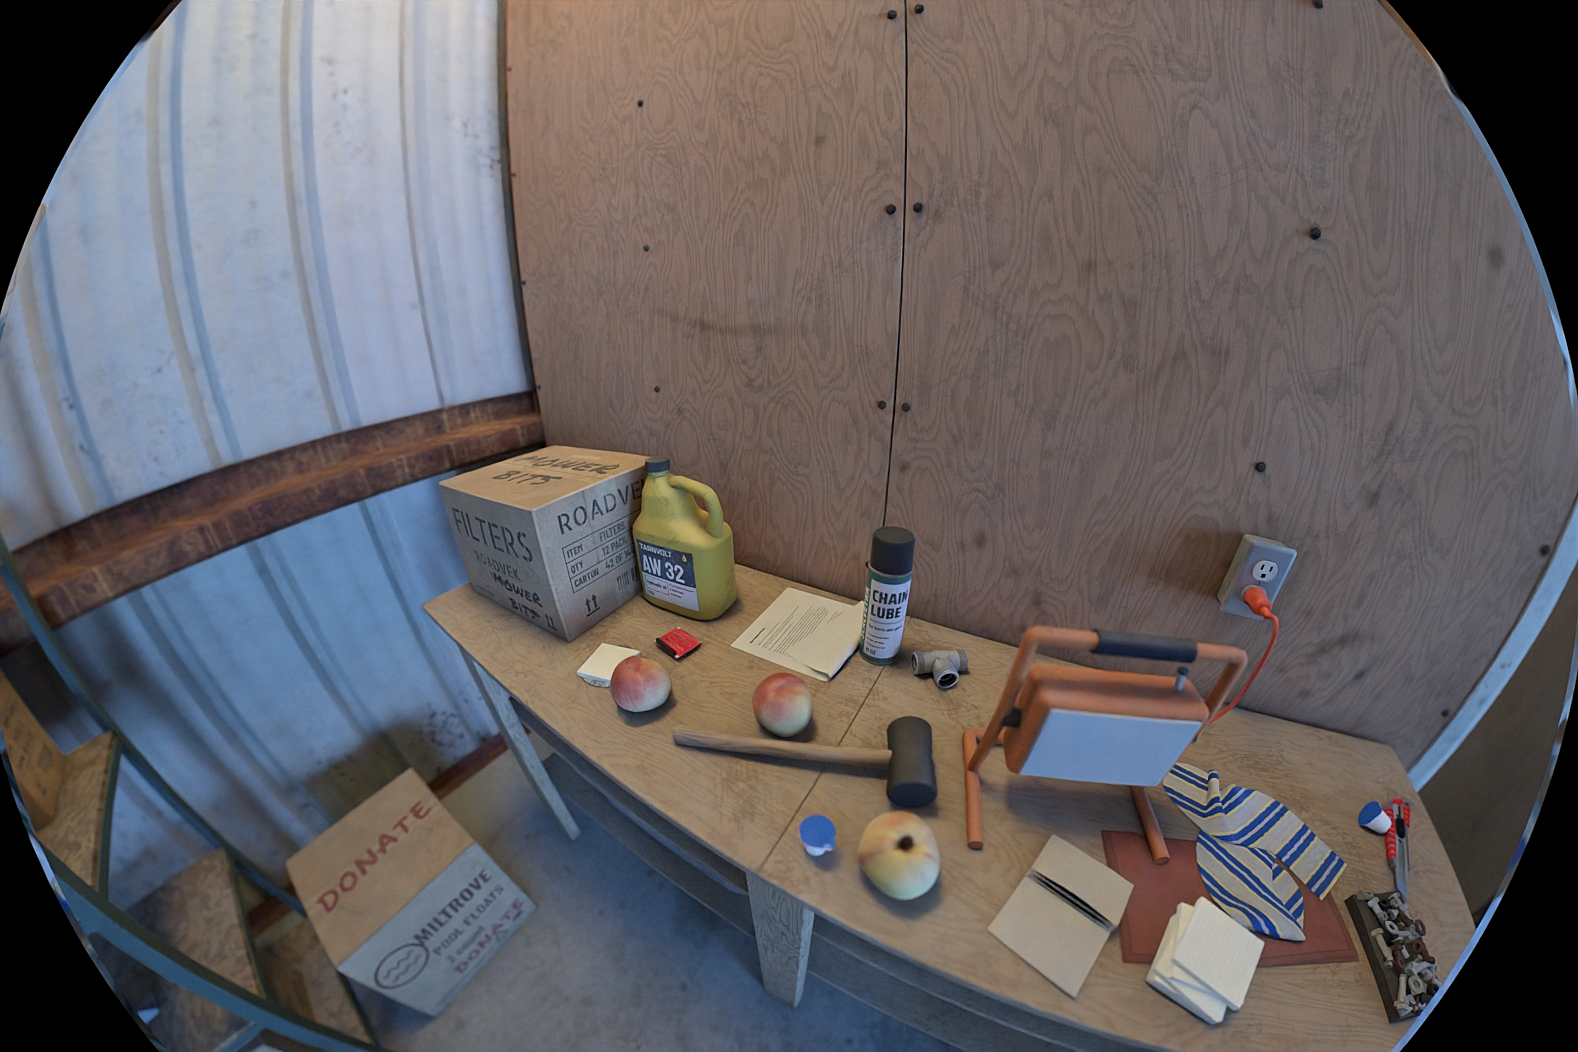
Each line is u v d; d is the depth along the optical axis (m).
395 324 0.940
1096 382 0.506
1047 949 0.293
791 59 0.512
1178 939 0.251
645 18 0.576
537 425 1.213
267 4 0.359
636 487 0.803
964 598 0.734
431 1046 0.597
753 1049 0.707
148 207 0.372
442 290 1.019
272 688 0.808
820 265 0.640
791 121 0.559
